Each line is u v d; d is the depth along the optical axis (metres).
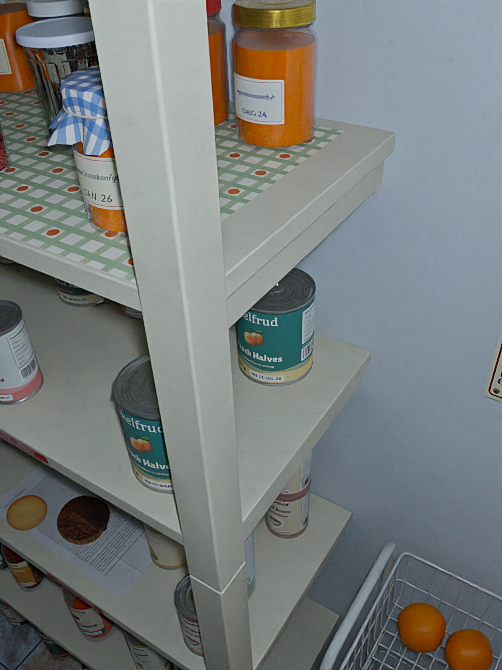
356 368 0.813
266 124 0.602
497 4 0.535
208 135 0.376
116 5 0.312
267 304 0.735
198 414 0.482
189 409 0.484
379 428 0.917
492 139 0.601
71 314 0.927
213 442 0.518
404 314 0.777
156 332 0.452
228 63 0.717
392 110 0.641
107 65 0.338
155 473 0.650
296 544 1.021
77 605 1.235
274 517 1.005
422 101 0.619
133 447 0.642
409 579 1.087
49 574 1.002
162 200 0.372
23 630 1.694
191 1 0.325
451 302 0.730
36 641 1.669
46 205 0.544
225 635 0.712
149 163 0.361
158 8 0.307
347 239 0.762
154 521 0.649
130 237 0.408
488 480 0.853
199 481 0.540
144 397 0.621
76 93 0.428
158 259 0.405
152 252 0.404
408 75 0.612
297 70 0.574
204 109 0.364
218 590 0.649
